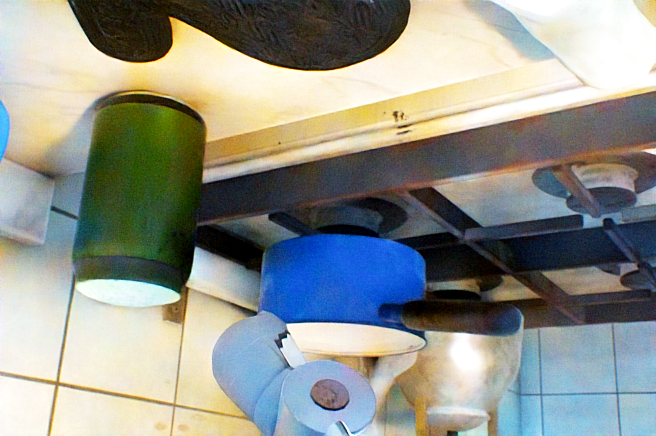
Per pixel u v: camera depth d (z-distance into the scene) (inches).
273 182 28.43
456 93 25.02
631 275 35.18
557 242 33.17
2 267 26.59
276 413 6.13
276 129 28.65
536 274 36.14
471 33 18.14
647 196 29.26
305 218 33.25
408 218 32.83
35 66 20.65
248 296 35.66
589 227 32.69
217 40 18.01
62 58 20.19
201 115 22.76
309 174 27.66
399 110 25.99
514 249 34.09
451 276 35.28
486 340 37.19
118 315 30.56
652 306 40.51
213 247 33.02
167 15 17.08
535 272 33.59
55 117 23.41
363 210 32.07
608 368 63.64
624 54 15.57
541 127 23.50
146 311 31.81
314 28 16.74
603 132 22.44
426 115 25.42
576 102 22.94
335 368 6.30
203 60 19.89
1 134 19.49
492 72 19.69
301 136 27.91
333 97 21.33
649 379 61.79
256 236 36.16
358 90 20.89
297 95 21.33
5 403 26.02
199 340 34.20
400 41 18.60
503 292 43.02
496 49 18.70
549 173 27.50
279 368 6.25
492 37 18.24
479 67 19.50
